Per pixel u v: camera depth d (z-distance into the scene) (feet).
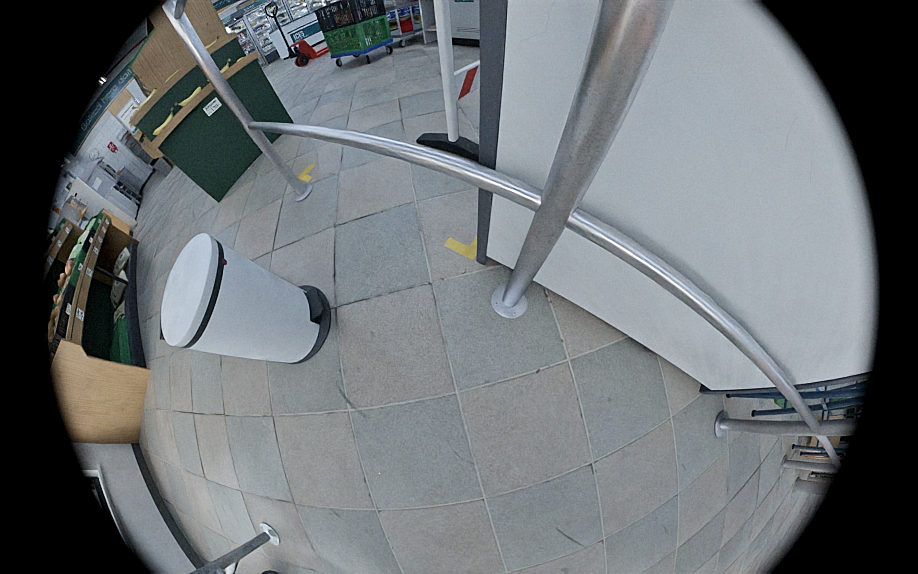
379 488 1.666
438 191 2.708
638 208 0.839
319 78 5.074
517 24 0.441
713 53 0.171
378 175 2.883
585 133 0.492
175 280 0.882
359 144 1.122
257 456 1.711
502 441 1.799
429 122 3.272
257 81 2.411
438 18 1.236
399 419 1.901
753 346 0.590
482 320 2.171
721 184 0.465
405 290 2.305
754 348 0.587
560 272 1.699
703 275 0.821
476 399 1.939
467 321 2.175
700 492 1.252
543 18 0.386
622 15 0.178
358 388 2.004
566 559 1.261
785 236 0.330
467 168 0.953
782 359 0.592
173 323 0.785
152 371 2.011
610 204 0.929
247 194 3.130
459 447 1.800
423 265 2.384
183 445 1.608
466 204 2.618
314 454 1.769
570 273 1.630
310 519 1.485
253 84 2.384
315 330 2.086
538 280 2.013
